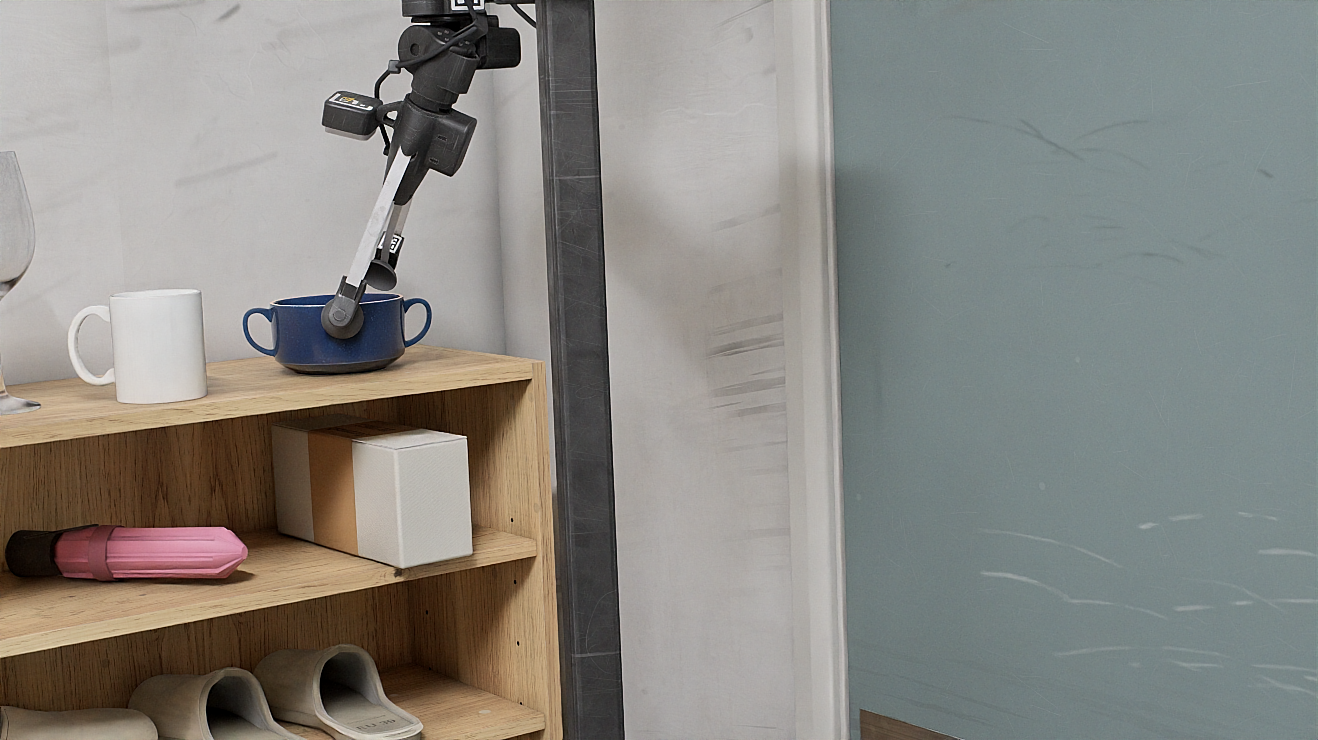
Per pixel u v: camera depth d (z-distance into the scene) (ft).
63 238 6.514
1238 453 4.958
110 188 6.597
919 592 5.927
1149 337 5.143
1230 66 4.854
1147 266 5.123
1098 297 5.264
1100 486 5.327
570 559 4.843
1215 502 5.030
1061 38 5.269
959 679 5.831
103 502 6.598
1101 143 5.200
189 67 6.730
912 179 5.767
